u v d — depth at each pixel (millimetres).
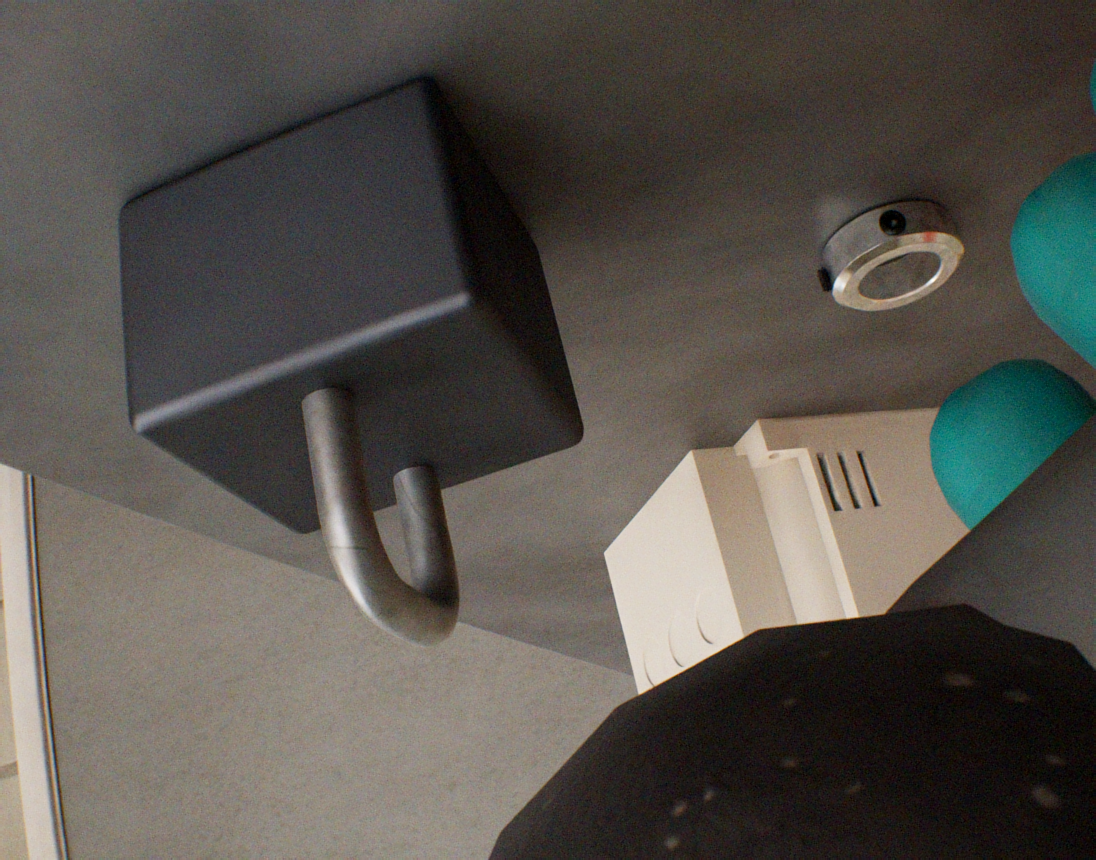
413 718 1207
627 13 188
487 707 1174
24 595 1501
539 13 184
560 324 275
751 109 217
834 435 353
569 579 443
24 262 210
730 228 253
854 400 350
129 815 1343
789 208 250
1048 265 118
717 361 309
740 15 193
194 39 172
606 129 215
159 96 181
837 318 301
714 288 275
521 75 197
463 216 180
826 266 268
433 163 183
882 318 306
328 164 189
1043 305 121
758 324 295
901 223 251
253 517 335
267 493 214
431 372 188
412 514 214
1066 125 239
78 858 1363
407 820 1179
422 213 180
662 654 385
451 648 1209
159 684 1371
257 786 1271
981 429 127
